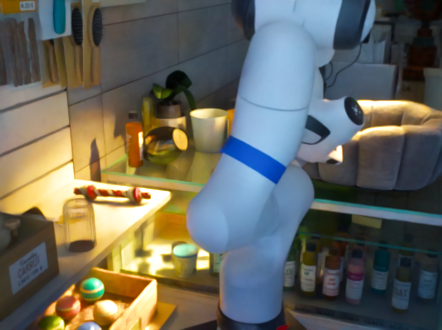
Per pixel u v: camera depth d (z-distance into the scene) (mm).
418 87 7402
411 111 1649
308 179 959
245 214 834
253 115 804
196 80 2446
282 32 766
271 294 934
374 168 1477
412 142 1430
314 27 810
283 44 759
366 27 809
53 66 1371
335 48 836
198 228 837
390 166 1462
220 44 2688
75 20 1327
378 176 1486
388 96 3866
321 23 803
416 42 7761
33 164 1402
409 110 1655
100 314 1397
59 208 1385
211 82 2630
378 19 8223
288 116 798
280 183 907
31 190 1406
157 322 1523
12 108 1313
